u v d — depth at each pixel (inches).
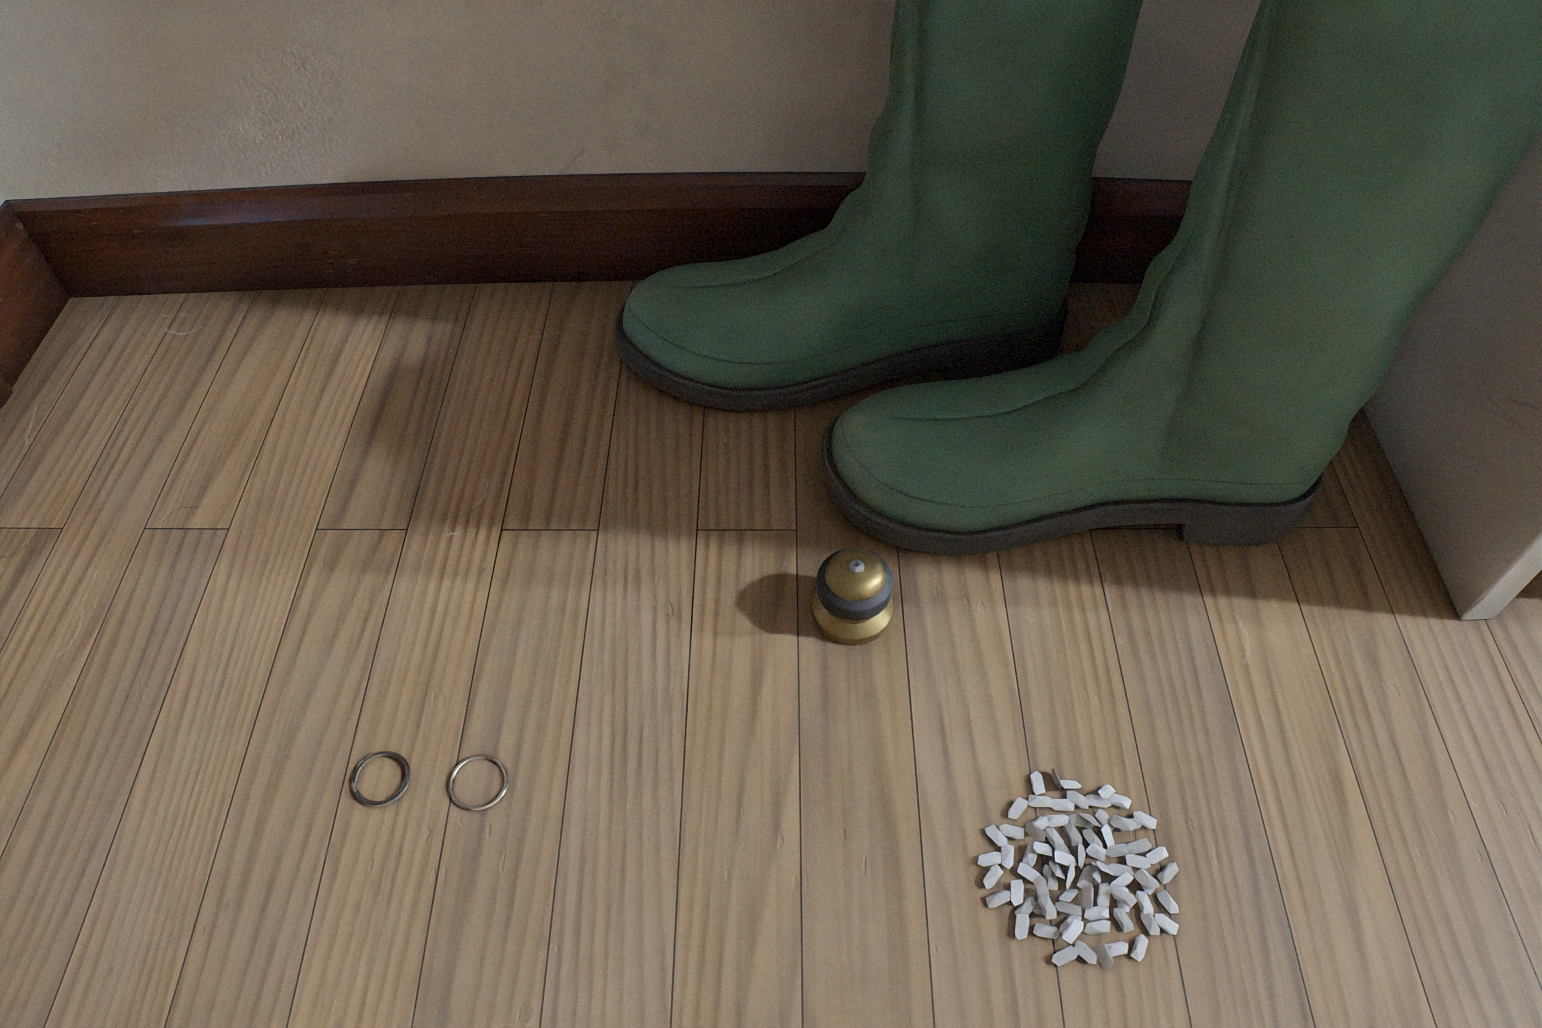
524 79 24.26
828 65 24.04
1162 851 18.39
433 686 20.77
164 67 23.63
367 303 28.28
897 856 18.56
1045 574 22.46
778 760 19.78
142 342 27.46
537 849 18.64
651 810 19.14
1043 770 19.59
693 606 22.00
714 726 20.24
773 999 16.97
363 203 26.59
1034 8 18.20
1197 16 22.78
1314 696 20.46
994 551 22.86
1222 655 21.12
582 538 23.13
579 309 27.98
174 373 26.64
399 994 16.94
